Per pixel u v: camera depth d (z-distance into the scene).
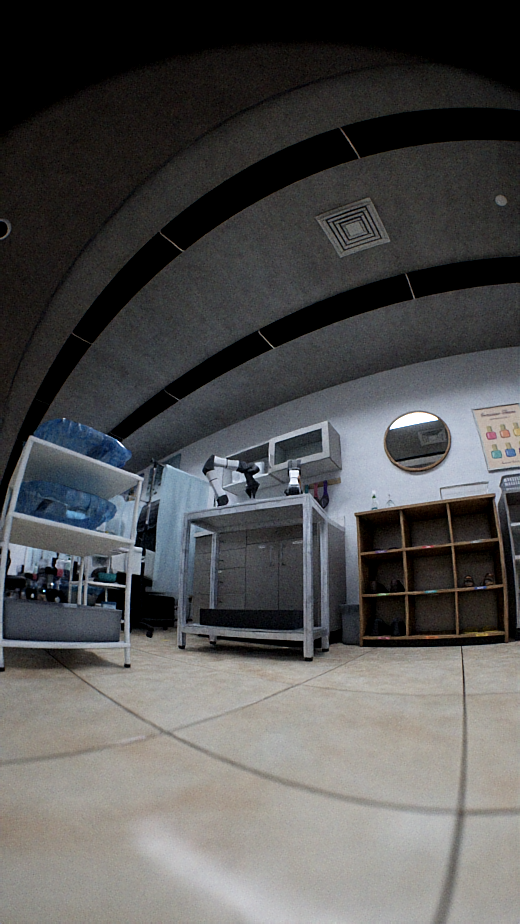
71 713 0.469
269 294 1.647
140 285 1.346
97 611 0.958
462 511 1.838
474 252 1.060
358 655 1.516
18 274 0.764
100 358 2.004
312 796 0.310
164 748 0.419
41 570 1.933
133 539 1.107
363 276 1.462
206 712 0.634
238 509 1.668
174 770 0.351
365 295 1.586
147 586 2.657
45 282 0.949
